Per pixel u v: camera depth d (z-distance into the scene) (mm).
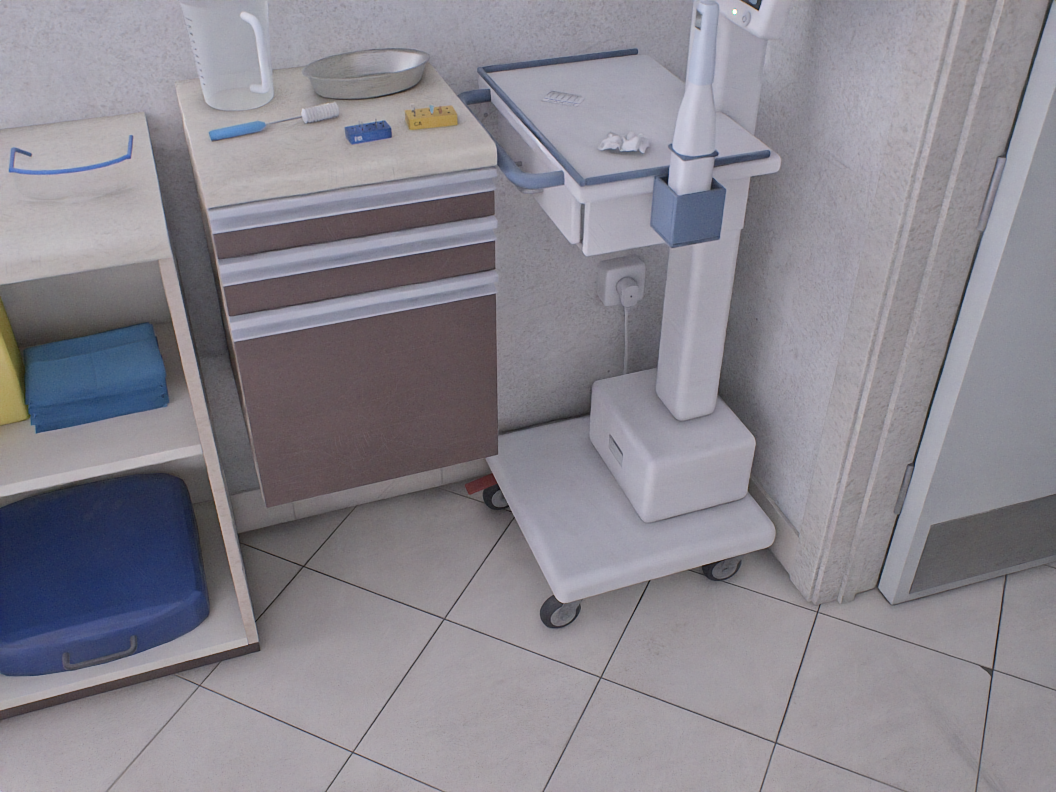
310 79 1462
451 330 1511
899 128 1413
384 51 1539
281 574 1961
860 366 1609
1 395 1483
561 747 1671
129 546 1741
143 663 1674
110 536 1752
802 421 1830
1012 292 1521
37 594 1667
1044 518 1892
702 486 1839
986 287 1511
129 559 1723
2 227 1255
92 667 1667
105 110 1521
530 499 1904
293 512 2063
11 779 1617
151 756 1651
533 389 2109
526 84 1585
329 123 1411
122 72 1500
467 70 1678
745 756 1661
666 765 1646
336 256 1390
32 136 1466
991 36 1300
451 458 1652
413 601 1911
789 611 1900
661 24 1750
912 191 1428
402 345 1496
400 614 1886
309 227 1342
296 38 1557
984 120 1369
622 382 1947
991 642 1847
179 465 1907
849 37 1496
